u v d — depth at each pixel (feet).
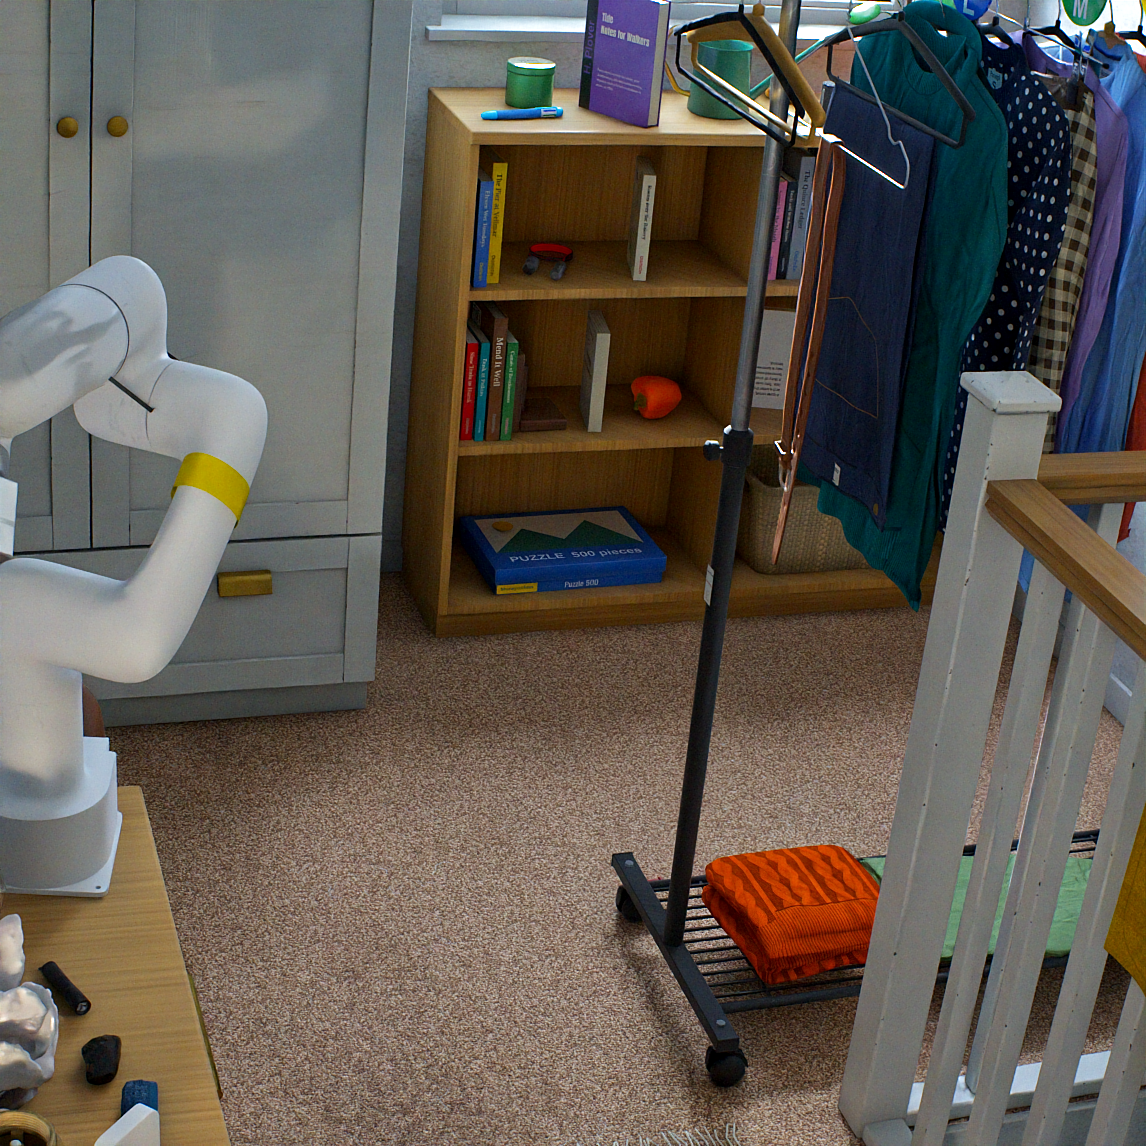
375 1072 9.401
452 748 11.948
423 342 12.885
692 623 13.558
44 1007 4.852
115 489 11.024
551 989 10.063
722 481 8.899
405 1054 9.533
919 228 8.280
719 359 13.134
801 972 9.756
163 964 5.701
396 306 13.055
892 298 8.311
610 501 14.026
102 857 6.031
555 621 13.284
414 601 13.486
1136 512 12.630
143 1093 5.131
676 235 13.303
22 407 5.035
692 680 12.892
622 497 14.039
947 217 8.156
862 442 8.748
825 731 12.479
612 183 13.017
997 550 8.027
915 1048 9.109
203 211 10.520
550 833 11.266
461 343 12.180
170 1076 5.291
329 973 10.015
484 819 11.330
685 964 9.791
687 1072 9.593
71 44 9.919
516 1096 9.343
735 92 8.254
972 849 10.901
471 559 13.525
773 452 14.139
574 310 13.330
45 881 5.911
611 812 11.501
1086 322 8.282
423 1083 9.364
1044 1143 7.865
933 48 8.336
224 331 10.841
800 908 9.891
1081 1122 9.606
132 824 6.288
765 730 12.430
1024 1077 9.591
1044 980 10.436
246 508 11.301
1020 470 7.893
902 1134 9.175
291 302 10.880
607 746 12.115
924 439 8.639
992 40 8.910
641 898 10.238
